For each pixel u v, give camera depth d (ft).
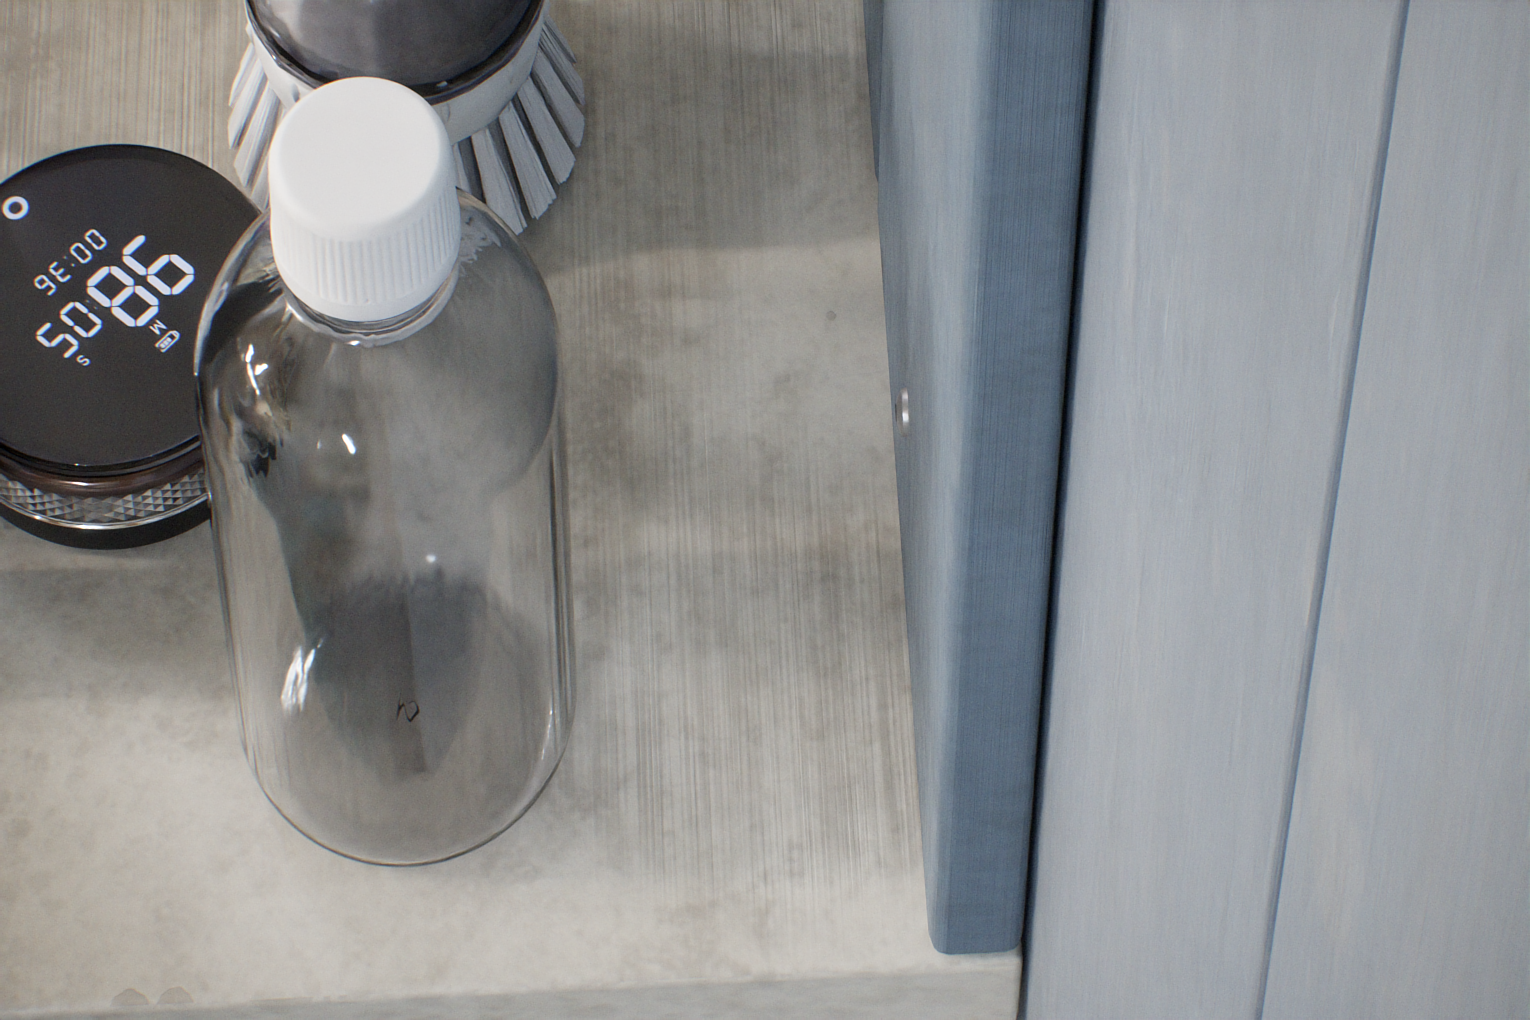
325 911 2.650
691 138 2.962
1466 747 1.243
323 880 2.661
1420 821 1.319
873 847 2.680
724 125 2.968
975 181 2.170
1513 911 1.184
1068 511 2.330
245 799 2.689
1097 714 2.218
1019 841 2.558
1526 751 1.160
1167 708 1.929
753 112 2.974
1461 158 1.224
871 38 2.924
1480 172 1.198
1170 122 1.856
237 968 2.628
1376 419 1.374
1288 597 1.568
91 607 2.759
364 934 2.642
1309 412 1.507
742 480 2.818
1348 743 1.447
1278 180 1.561
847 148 2.960
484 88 2.815
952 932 2.616
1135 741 2.055
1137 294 1.992
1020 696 2.459
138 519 2.750
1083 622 2.271
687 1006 2.650
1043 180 2.168
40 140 2.950
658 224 2.924
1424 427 1.293
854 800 2.697
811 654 2.751
